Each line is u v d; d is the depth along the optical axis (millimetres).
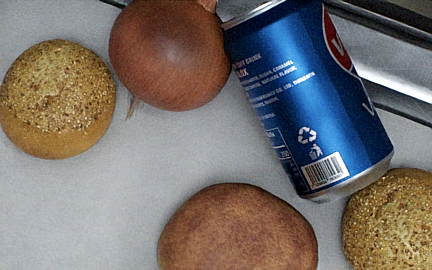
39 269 679
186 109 667
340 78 640
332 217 695
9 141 706
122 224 687
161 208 689
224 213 641
